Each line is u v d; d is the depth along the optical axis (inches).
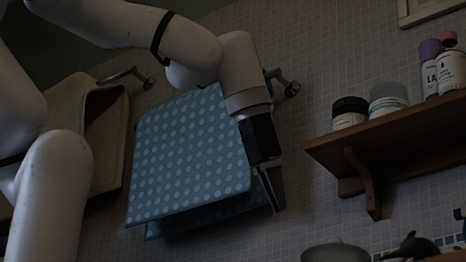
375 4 76.95
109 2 54.27
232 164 71.57
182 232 77.86
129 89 93.49
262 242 71.55
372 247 64.75
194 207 71.96
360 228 66.24
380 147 64.98
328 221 68.44
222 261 73.23
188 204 72.41
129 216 76.32
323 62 77.40
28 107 48.77
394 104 63.74
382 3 76.48
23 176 47.41
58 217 45.90
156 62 92.87
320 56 78.01
